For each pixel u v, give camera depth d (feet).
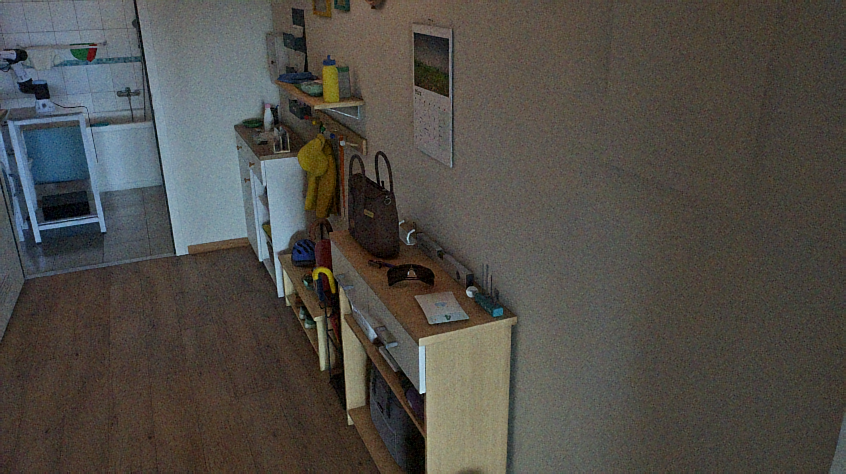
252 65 14.367
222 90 14.295
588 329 5.209
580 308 5.265
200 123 14.339
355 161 10.255
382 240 7.452
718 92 3.697
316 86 9.711
